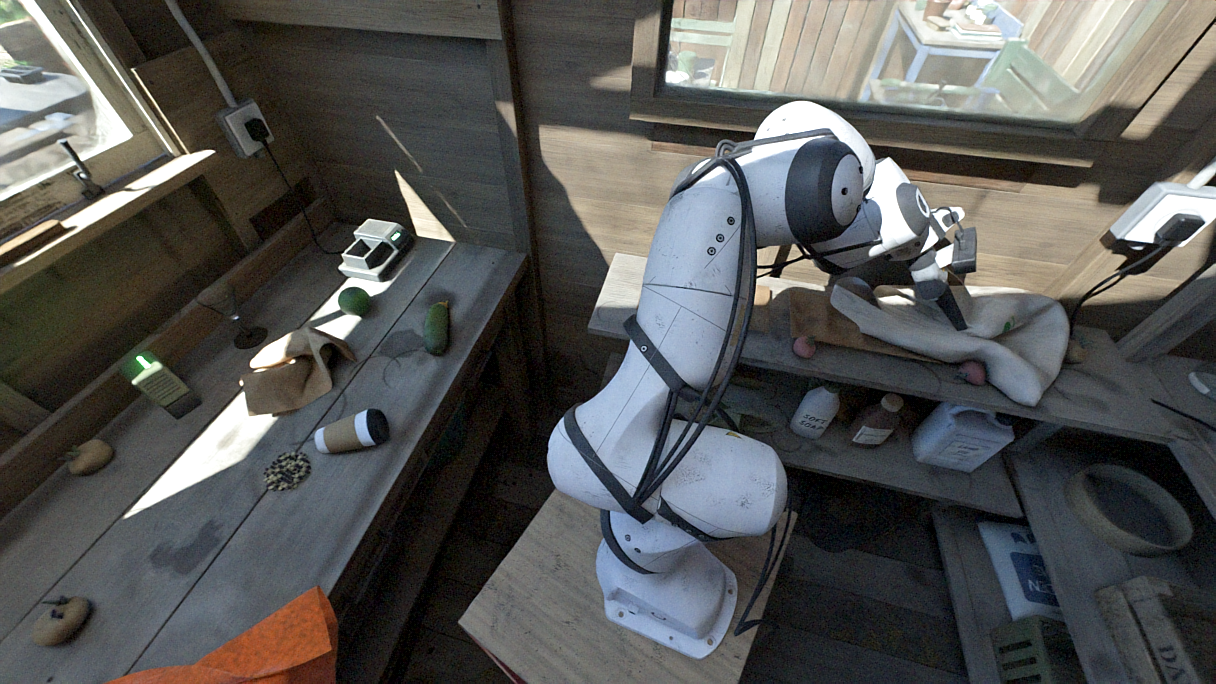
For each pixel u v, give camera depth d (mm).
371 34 979
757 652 1338
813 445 1225
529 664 668
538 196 1161
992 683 1175
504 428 1844
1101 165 812
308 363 939
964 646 1232
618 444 463
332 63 1049
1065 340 891
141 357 825
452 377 942
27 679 610
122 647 633
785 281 1088
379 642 1143
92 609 664
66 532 738
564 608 716
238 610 663
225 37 971
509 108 970
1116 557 1034
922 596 1433
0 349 775
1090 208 864
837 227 463
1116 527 1021
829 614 1402
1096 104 737
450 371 953
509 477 1704
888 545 1535
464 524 1590
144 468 811
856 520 1530
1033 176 851
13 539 731
